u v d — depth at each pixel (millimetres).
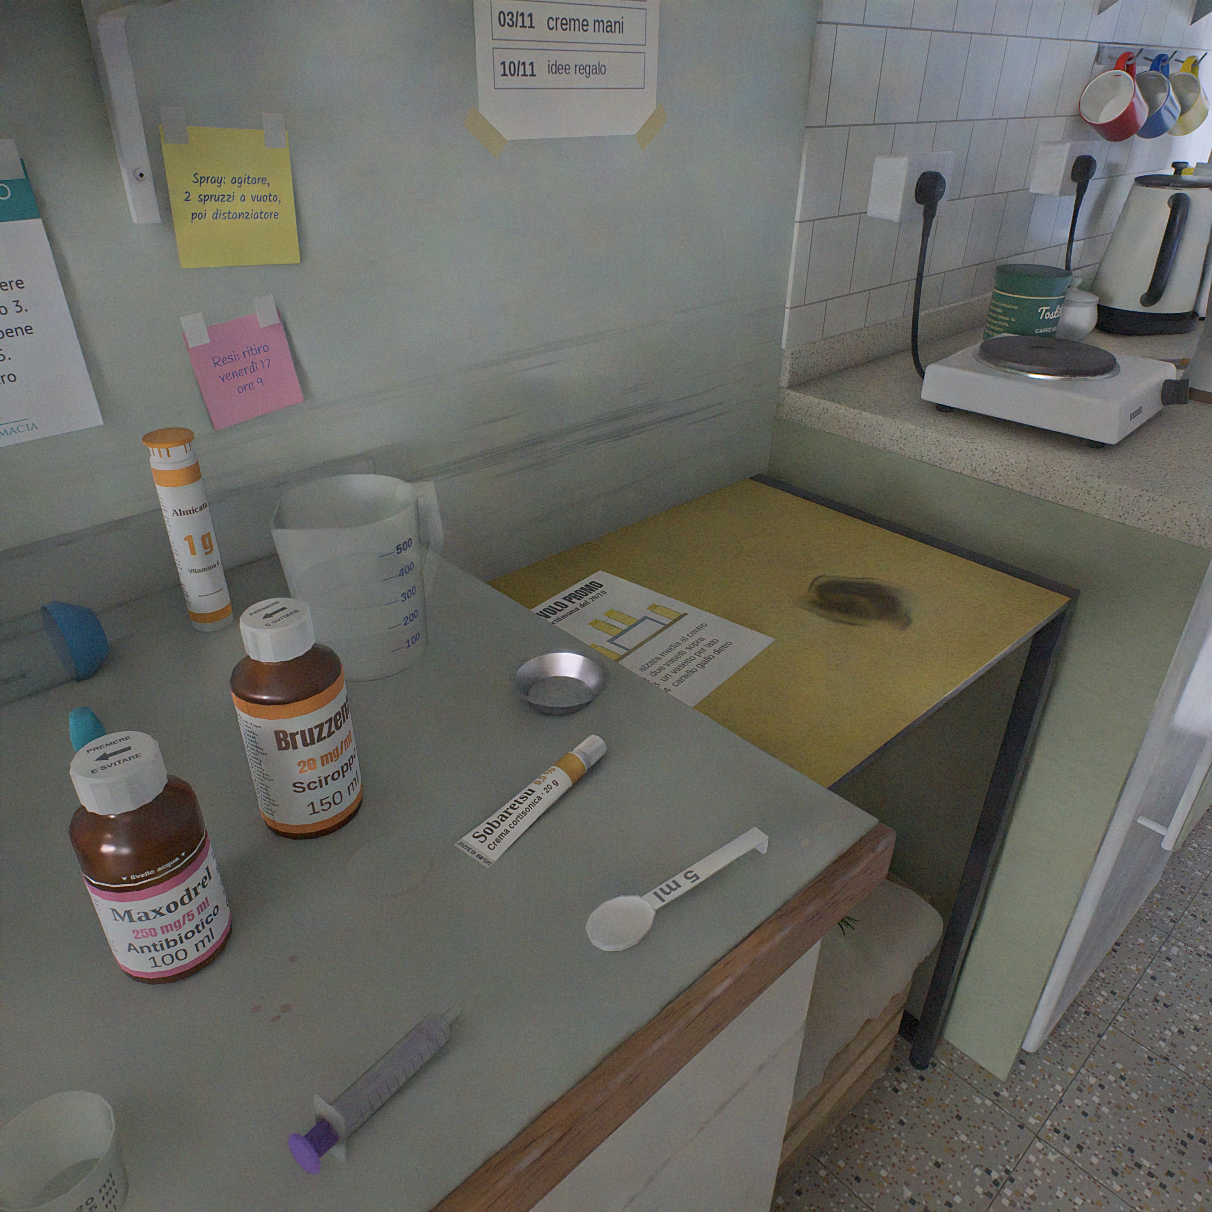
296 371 736
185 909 391
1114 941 1464
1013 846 1168
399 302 776
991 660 824
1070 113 1441
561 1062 377
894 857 1327
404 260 764
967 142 1270
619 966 418
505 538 965
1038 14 1270
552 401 937
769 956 432
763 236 1063
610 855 476
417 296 785
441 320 810
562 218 858
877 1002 1065
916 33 1102
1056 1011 1290
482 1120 356
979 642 848
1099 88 1452
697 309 1033
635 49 841
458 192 774
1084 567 977
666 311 1000
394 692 598
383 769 532
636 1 822
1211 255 1504
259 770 460
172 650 638
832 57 1017
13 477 626
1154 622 944
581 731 565
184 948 398
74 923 434
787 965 454
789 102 1008
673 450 1099
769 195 1043
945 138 1230
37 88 555
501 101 768
